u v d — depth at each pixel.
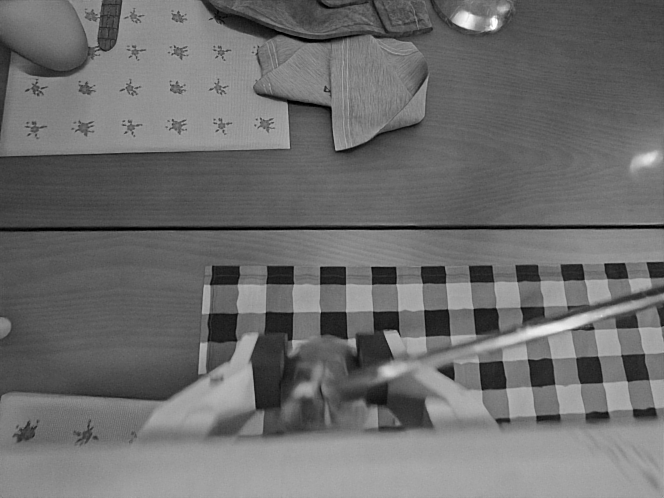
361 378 0.066
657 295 0.097
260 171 0.280
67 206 0.259
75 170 0.265
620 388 0.272
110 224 0.259
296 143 0.289
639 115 0.331
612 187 0.311
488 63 0.326
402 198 0.288
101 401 0.227
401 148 0.298
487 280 0.279
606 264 0.293
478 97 0.317
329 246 0.273
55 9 0.237
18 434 0.219
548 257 0.290
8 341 0.236
